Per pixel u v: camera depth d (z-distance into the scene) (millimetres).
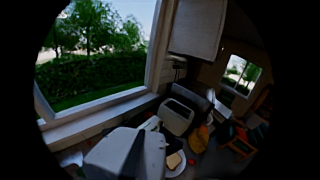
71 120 246
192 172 231
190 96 511
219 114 814
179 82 629
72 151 190
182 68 831
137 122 516
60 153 137
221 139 1147
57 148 136
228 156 747
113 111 401
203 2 187
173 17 348
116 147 62
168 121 451
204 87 653
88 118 304
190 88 551
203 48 307
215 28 221
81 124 258
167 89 782
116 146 63
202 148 299
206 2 177
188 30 324
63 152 152
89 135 302
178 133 424
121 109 430
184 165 263
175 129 427
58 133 155
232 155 734
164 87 709
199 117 489
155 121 417
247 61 1006
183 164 270
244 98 1218
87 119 296
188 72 1111
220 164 659
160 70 540
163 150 71
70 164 130
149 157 56
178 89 575
